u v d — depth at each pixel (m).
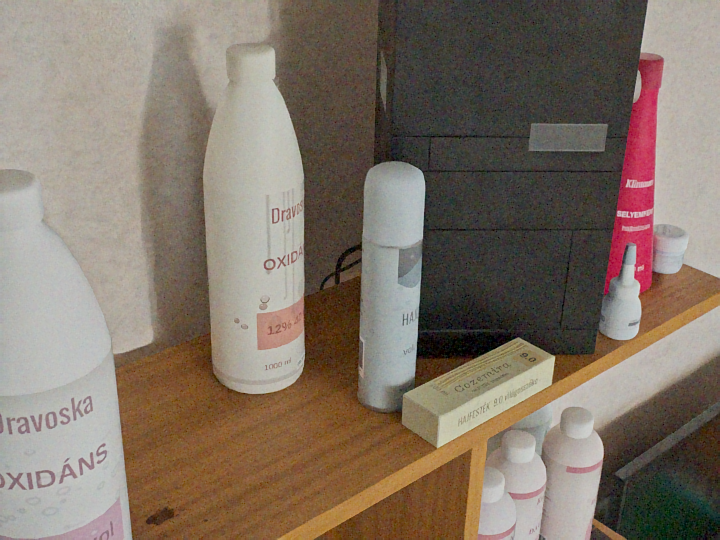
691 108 1.344
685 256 1.489
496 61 0.725
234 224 0.717
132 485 0.682
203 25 0.780
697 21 1.275
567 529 1.078
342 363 0.831
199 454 0.715
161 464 0.704
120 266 0.808
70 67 0.717
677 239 0.974
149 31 0.750
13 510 0.520
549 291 0.815
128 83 0.754
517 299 0.816
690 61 1.298
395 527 0.875
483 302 0.816
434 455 0.728
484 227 0.785
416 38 0.714
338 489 0.684
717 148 1.436
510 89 0.735
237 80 0.690
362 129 0.938
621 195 0.916
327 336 0.870
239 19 0.801
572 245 0.797
